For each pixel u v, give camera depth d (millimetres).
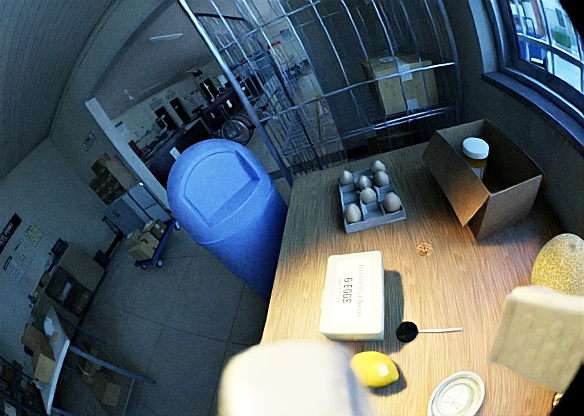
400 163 568
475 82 419
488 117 423
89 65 1638
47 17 522
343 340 318
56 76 1437
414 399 180
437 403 148
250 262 910
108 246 3639
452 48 399
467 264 284
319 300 405
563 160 128
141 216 2829
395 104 659
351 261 363
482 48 297
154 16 1376
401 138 947
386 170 540
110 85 3504
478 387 120
